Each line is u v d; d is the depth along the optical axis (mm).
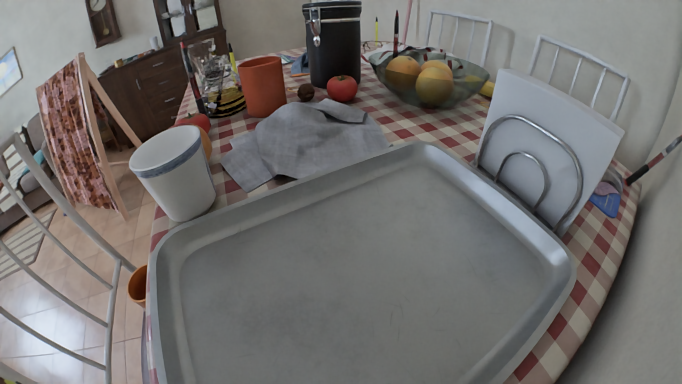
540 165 196
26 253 1031
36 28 929
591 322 125
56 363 550
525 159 217
